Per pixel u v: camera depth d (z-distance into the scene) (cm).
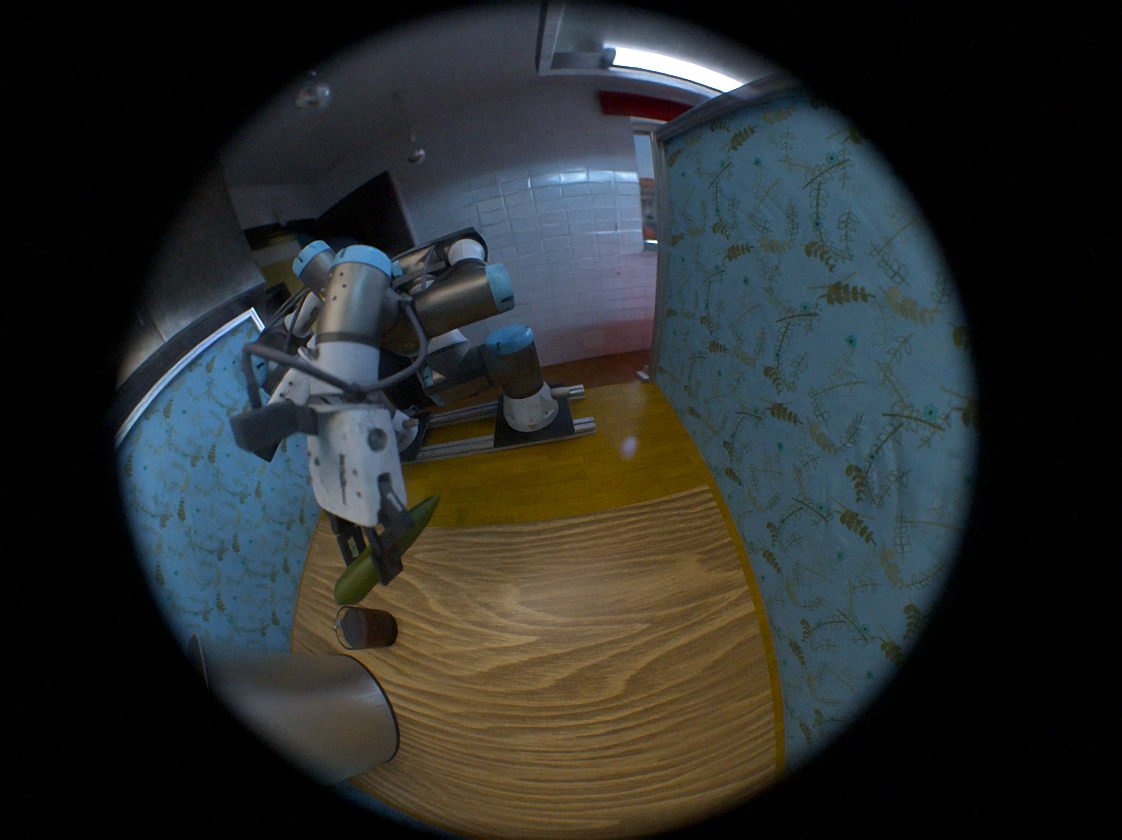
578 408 55.4
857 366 7.5
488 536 36.7
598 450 45.8
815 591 10.0
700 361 34.6
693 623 20.4
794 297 12.5
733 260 18.9
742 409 26.0
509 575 31.4
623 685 16.5
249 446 5.6
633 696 14.9
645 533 32.3
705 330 30.7
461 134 64.1
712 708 9.6
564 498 39.9
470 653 22.3
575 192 107.1
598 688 16.9
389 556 15.0
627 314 185.5
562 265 150.6
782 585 15.6
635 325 194.2
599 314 184.8
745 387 24.6
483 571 32.3
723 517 30.2
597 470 42.6
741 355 23.9
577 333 198.0
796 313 13.0
